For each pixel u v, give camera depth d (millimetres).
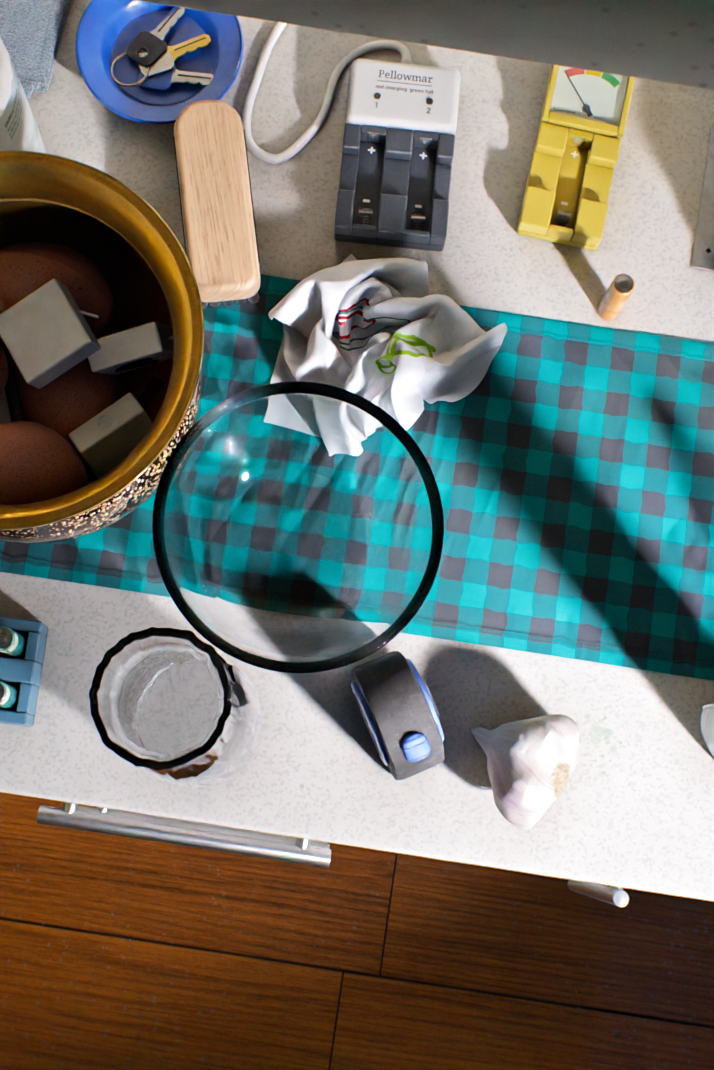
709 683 894
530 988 1688
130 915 1689
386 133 926
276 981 1681
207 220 895
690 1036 1684
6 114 813
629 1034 1682
